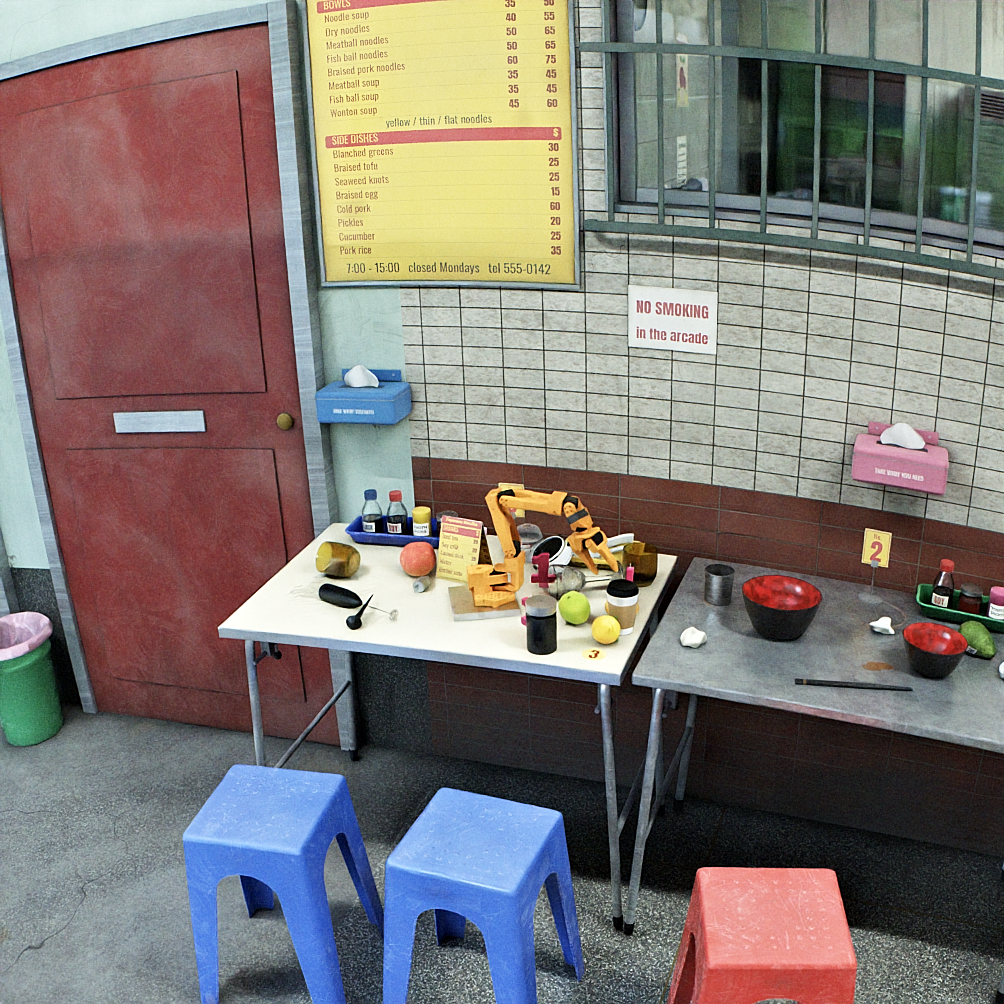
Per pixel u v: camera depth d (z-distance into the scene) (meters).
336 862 3.024
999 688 2.235
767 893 2.178
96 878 3.012
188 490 3.015
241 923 2.857
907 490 2.440
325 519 2.938
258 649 3.293
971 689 2.231
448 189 2.305
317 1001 2.546
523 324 2.484
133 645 3.435
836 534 2.572
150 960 2.765
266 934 2.824
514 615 2.480
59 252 2.625
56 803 3.285
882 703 2.188
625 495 2.690
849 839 3.030
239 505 2.998
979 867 2.927
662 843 3.039
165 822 3.187
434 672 3.203
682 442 2.556
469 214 2.334
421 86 2.147
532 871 2.273
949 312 2.139
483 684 3.176
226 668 3.376
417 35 2.062
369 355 2.649
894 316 2.191
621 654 2.343
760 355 2.357
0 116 2.382
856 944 2.727
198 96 2.246
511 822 2.366
